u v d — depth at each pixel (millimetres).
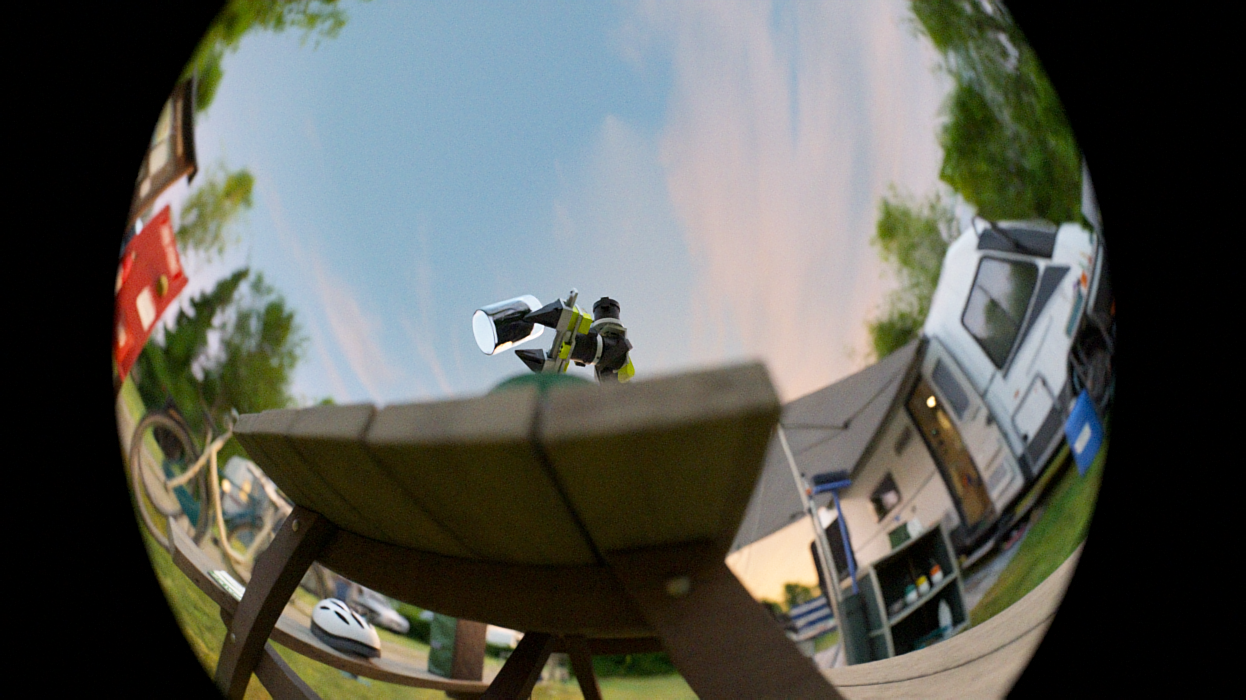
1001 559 728
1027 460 797
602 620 250
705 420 159
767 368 174
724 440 169
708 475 191
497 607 265
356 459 190
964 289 1768
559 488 208
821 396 2502
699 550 251
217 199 4695
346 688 653
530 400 185
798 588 44387
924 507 2359
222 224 5932
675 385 177
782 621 4699
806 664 148
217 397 5820
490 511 221
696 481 194
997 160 2876
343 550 303
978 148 3892
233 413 780
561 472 183
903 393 2925
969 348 1772
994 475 1182
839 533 1602
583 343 609
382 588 270
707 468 185
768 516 4028
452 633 834
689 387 174
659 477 189
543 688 3778
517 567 300
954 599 585
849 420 2910
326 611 417
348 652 396
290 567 232
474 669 857
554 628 247
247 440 210
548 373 259
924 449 2513
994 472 1188
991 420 1339
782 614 4882
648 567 248
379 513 254
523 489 197
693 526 241
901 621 843
